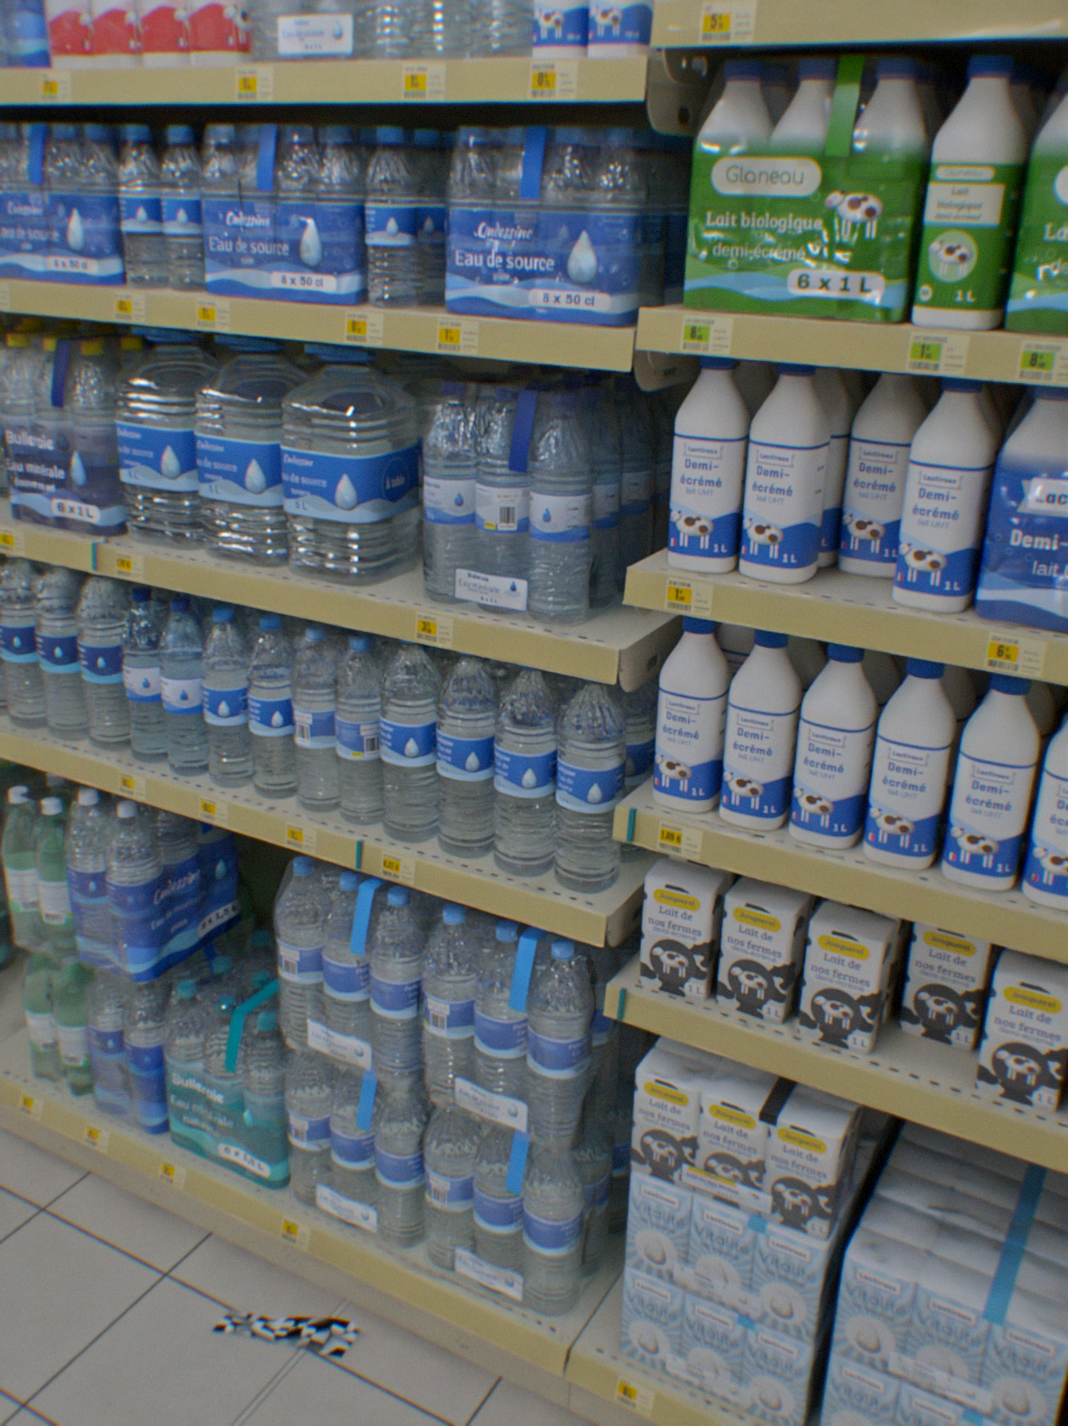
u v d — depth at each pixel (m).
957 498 1.376
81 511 2.037
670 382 1.582
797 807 1.589
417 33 1.505
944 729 1.476
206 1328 2.140
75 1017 2.392
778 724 1.569
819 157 1.342
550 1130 1.877
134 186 1.785
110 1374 2.054
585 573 1.674
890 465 1.495
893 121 1.304
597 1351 1.959
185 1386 2.037
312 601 1.817
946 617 1.414
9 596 2.187
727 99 1.385
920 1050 1.666
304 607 1.826
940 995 1.658
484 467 1.654
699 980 1.739
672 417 1.820
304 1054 2.175
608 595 1.746
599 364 1.489
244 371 1.833
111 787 2.158
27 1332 2.125
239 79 1.605
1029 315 1.289
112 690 2.155
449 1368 2.080
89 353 1.959
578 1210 1.955
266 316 1.700
